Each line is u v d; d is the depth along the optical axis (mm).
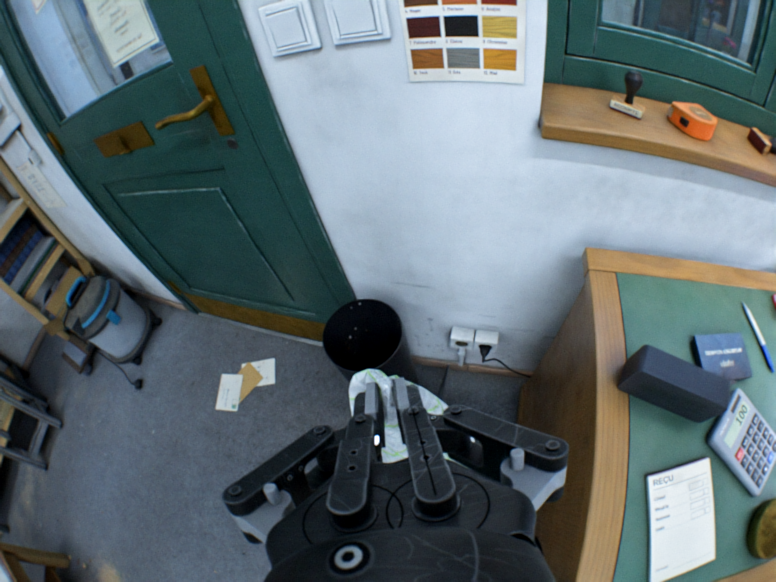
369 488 90
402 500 87
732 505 200
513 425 116
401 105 439
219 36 373
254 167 607
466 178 515
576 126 361
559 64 425
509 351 974
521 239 591
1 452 664
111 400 1224
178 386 1255
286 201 665
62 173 803
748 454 223
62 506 811
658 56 347
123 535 784
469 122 435
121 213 916
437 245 664
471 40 338
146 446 1070
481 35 329
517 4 285
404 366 837
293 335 1343
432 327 957
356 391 204
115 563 683
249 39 380
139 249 1110
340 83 428
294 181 595
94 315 1080
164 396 1227
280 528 77
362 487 86
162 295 1499
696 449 271
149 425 1136
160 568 713
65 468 958
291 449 119
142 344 1325
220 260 980
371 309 884
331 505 79
